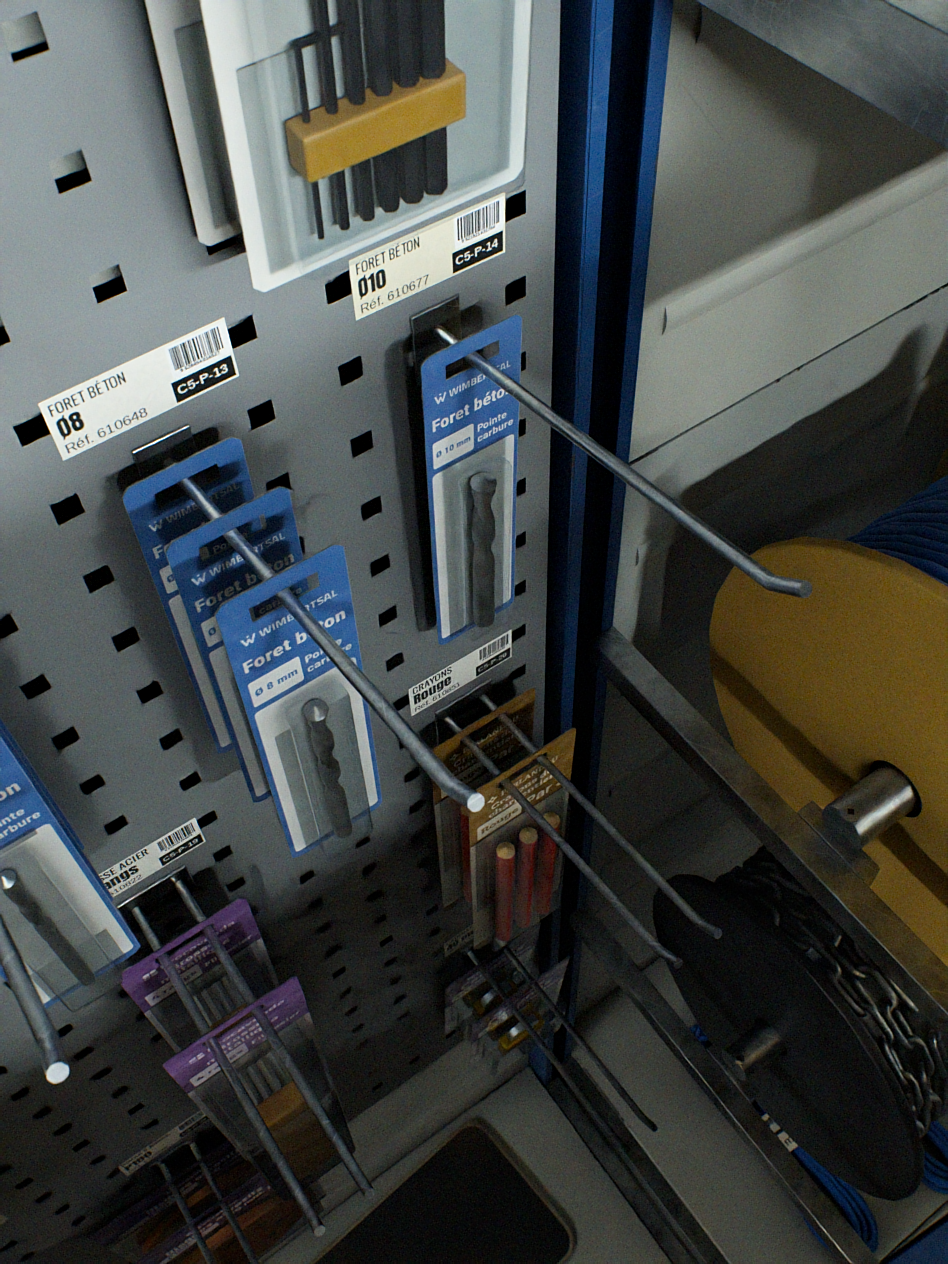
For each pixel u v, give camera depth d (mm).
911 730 586
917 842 630
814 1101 928
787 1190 894
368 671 600
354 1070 981
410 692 636
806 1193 884
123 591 462
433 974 941
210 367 414
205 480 446
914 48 327
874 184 618
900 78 335
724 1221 1244
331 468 485
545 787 686
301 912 734
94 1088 726
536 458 564
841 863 614
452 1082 1250
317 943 777
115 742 519
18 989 294
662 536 732
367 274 428
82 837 551
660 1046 1350
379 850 740
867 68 342
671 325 591
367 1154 1241
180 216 369
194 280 387
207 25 283
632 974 983
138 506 415
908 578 533
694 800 1106
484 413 481
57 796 520
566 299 502
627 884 1155
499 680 687
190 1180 876
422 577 574
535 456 563
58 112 326
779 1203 1252
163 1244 825
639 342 538
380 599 565
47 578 434
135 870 594
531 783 669
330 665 423
